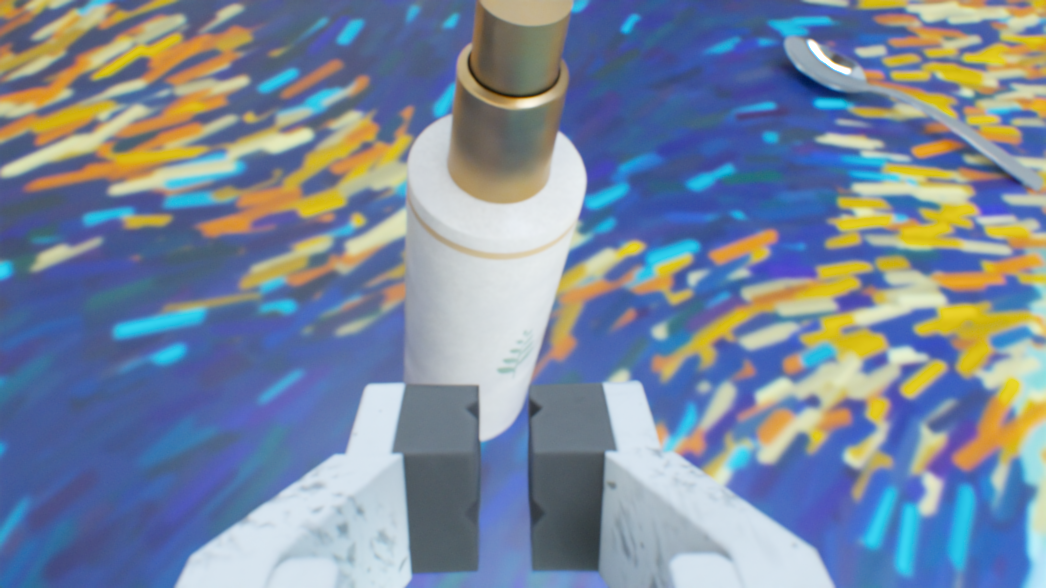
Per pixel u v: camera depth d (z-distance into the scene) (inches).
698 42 21.06
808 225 17.67
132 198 15.86
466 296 10.07
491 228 9.14
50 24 18.47
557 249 9.81
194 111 17.43
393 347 14.61
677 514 3.13
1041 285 17.47
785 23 22.04
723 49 21.01
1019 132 20.49
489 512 13.04
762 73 20.62
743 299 16.24
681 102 19.57
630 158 18.22
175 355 13.99
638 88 19.68
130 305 14.45
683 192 17.79
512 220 9.23
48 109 16.95
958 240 17.96
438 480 3.57
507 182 9.01
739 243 17.11
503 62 7.86
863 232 17.75
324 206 16.33
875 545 13.51
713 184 18.05
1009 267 17.67
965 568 13.47
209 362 13.99
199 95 17.73
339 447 13.37
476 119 8.40
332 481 3.29
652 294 16.03
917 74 21.41
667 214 17.35
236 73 18.27
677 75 20.15
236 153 16.87
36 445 12.78
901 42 22.18
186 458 12.95
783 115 19.75
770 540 2.94
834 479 14.14
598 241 16.67
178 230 15.54
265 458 13.11
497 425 13.43
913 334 16.24
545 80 8.15
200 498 12.61
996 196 18.97
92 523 12.19
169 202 15.91
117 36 18.51
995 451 14.87
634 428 3.66
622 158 18.19
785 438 14.49
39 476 12.50
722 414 14.63
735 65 20.68
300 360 14.23
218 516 12.48
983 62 22.10
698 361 15.23
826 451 14.44
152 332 14.19
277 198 16.30
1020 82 21.76
